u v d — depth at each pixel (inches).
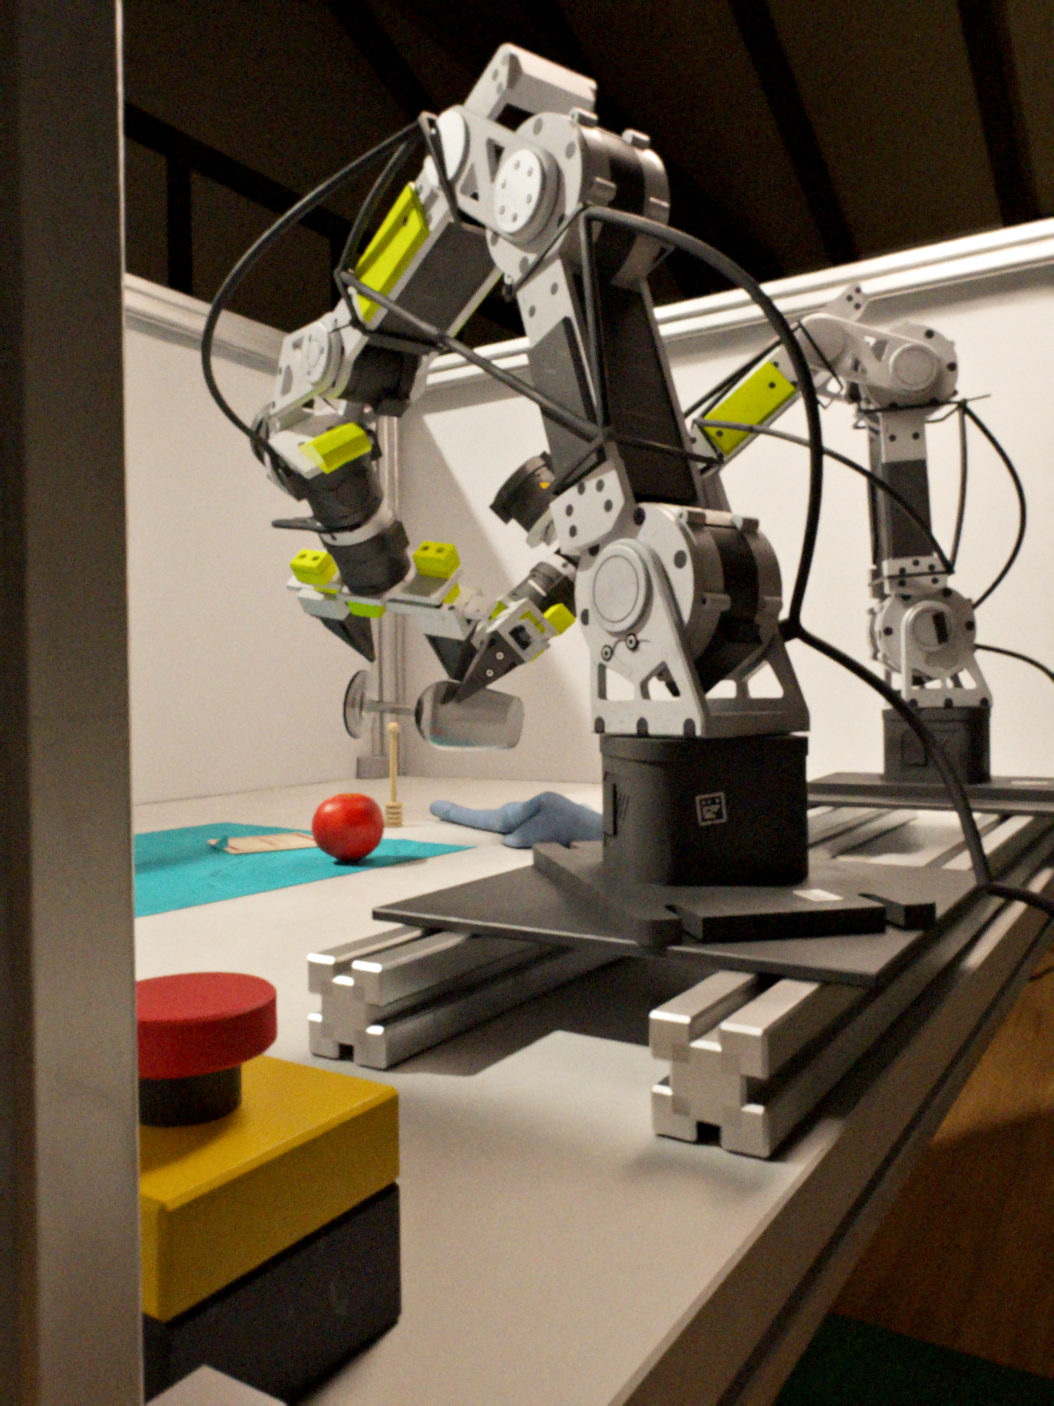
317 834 34.73
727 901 17.48
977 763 36.45
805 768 19.57
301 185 206.71
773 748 19.17
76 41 4.63
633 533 20.28
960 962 21.93
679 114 234.26
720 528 20.09
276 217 219.10
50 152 4.52
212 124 205.08
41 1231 4.43
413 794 58.52
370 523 32.18
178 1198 7.76
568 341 21.42
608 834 21.09
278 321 219.25
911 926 17.05
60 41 4.56
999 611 51.48
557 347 21.67
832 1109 14.49
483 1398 8.70
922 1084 17.64
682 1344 9.68
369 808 34.95
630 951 16.52
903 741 37.42
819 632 56.18
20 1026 4.40
